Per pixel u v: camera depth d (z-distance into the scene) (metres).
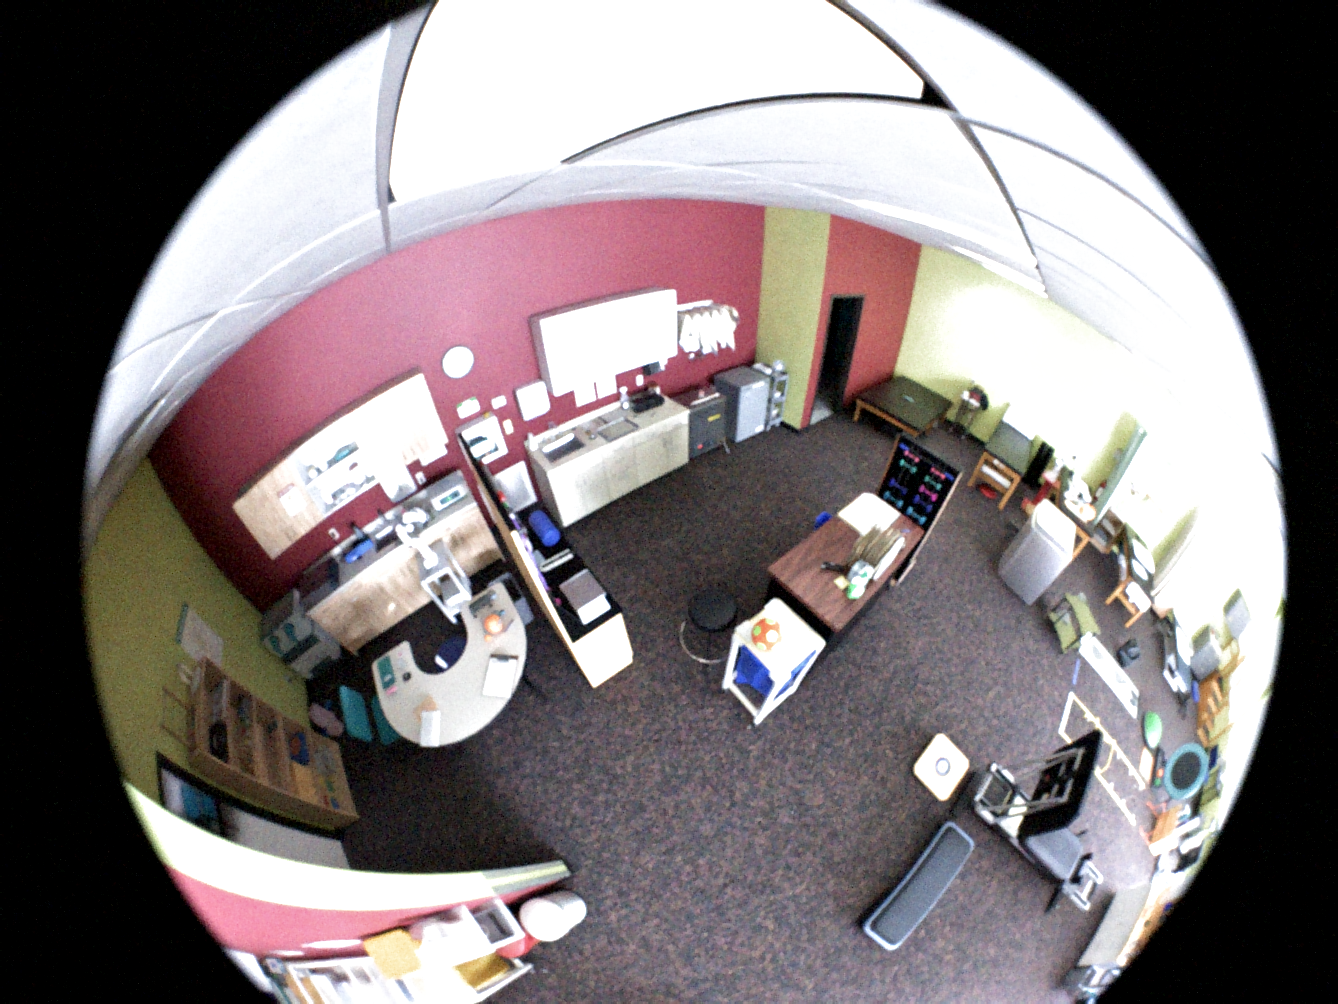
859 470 4.891
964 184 0.418
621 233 2.858
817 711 2.840
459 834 2.103
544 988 1.306
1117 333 1.208
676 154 0.773
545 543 2.909
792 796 2.404
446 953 0.599
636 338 3.504
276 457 1.858
